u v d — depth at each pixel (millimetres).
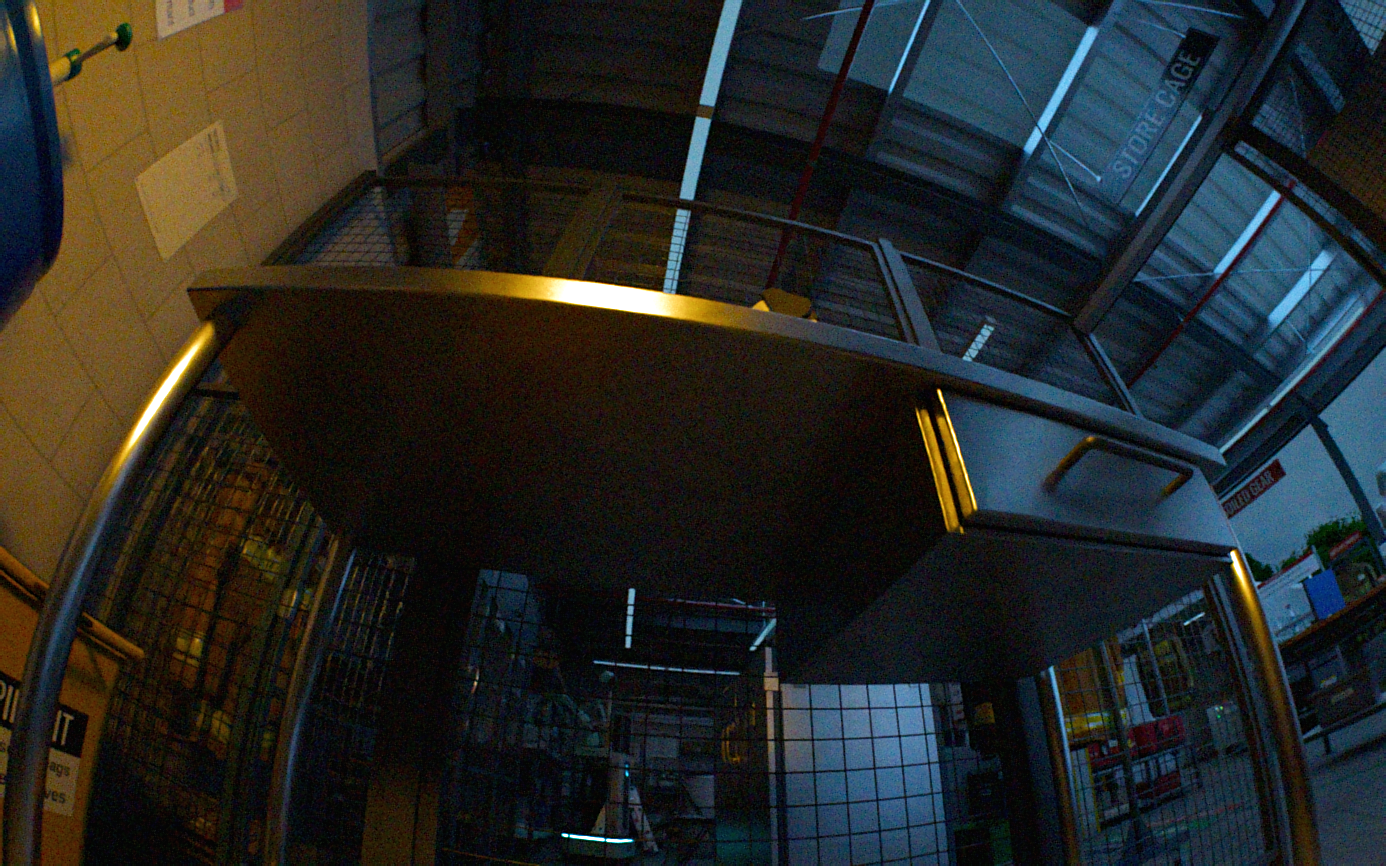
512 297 340
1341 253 2513
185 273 638
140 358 554
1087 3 1760
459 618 664
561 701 4045
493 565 692
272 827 350
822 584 598
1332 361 3749
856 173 2523
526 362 392
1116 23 1815
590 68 2237
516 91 2149
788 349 397
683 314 374
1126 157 1833
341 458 475
